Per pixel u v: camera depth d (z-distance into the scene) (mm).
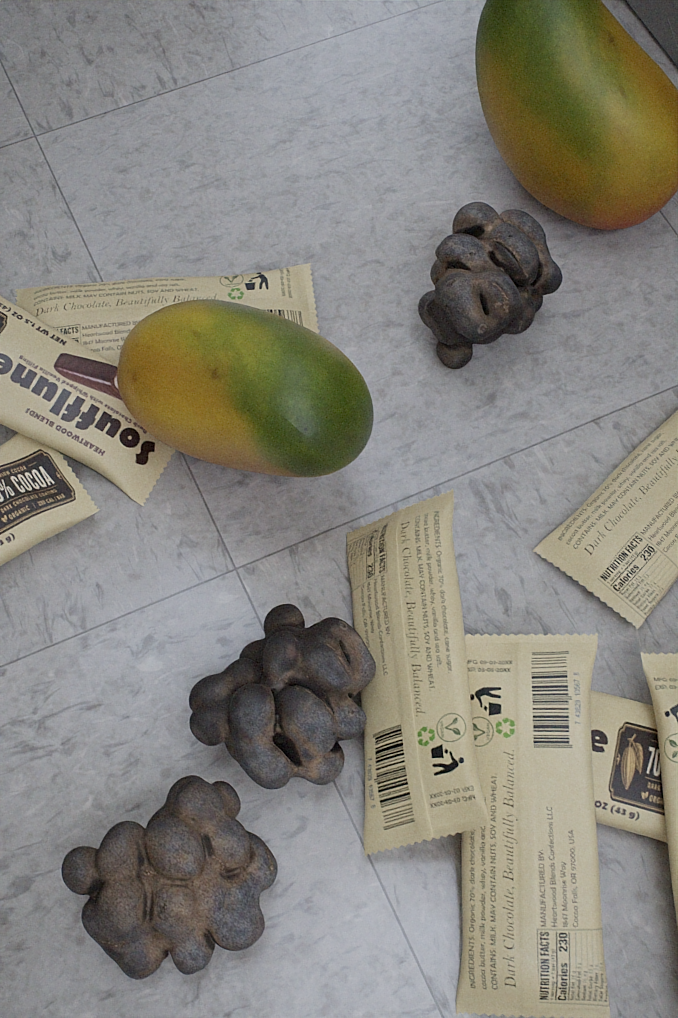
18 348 612
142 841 490
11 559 594
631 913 531
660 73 626
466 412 641
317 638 529
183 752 561
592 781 526
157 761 559
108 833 491
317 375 521
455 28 762
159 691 574
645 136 619
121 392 580
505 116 640
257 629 588
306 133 724
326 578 599
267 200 702
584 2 607
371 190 705
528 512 616
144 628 588
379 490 621
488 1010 510
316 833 546
